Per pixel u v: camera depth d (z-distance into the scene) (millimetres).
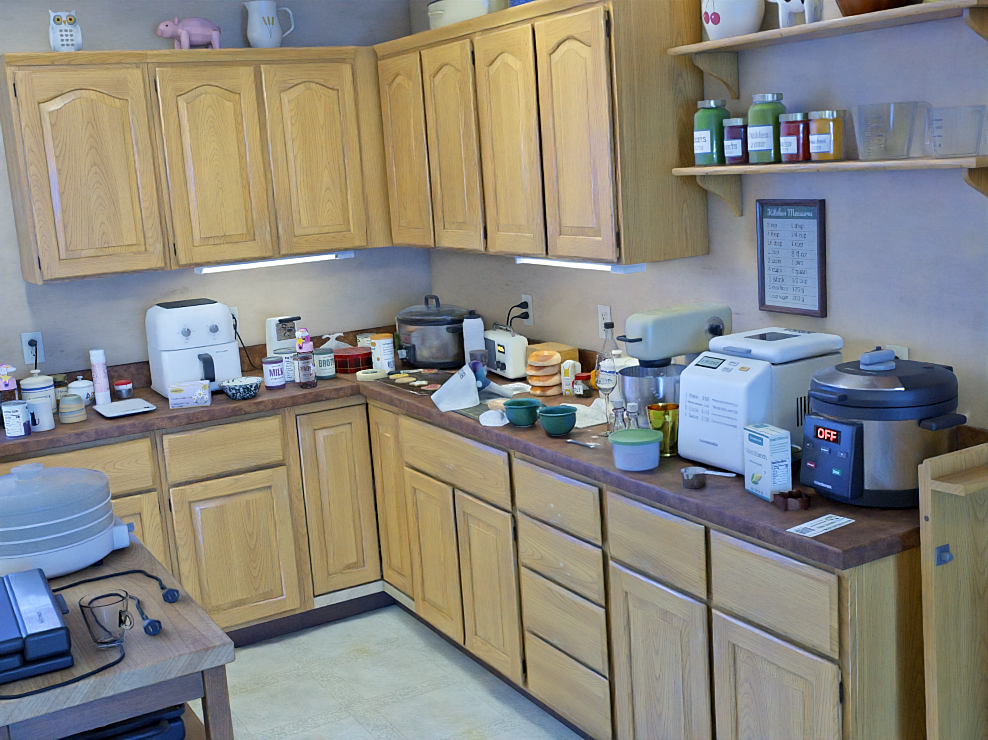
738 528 2481
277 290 4686
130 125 4013
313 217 4379
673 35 3234
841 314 2986
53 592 2382
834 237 2967
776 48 3044
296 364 4252
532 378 3810
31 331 4242
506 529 3427
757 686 2526
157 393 4312
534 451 3190
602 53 3158
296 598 4222
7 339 4205
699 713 2726
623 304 3813
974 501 2246
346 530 4315
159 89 4039
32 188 3877
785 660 2431
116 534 2574
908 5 2664
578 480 3076
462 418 3561
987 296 2598
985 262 2589
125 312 4400
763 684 2507
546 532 3224
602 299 3913
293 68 4266
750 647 2525
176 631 2135
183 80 4076
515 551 3429
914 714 2415
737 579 2529
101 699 1993
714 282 3400
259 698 3817
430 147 4124
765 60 3085
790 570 2376
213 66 4124
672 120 3270
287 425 4143
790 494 2538
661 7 3202
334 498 4274
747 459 2615
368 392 4162
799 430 2790
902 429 2394
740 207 3240
